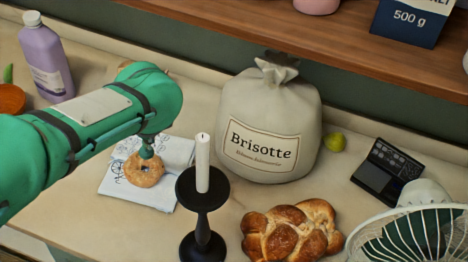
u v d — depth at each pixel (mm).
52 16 1339
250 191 1074
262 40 810
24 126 427
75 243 975
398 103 1099
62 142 461
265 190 1078
